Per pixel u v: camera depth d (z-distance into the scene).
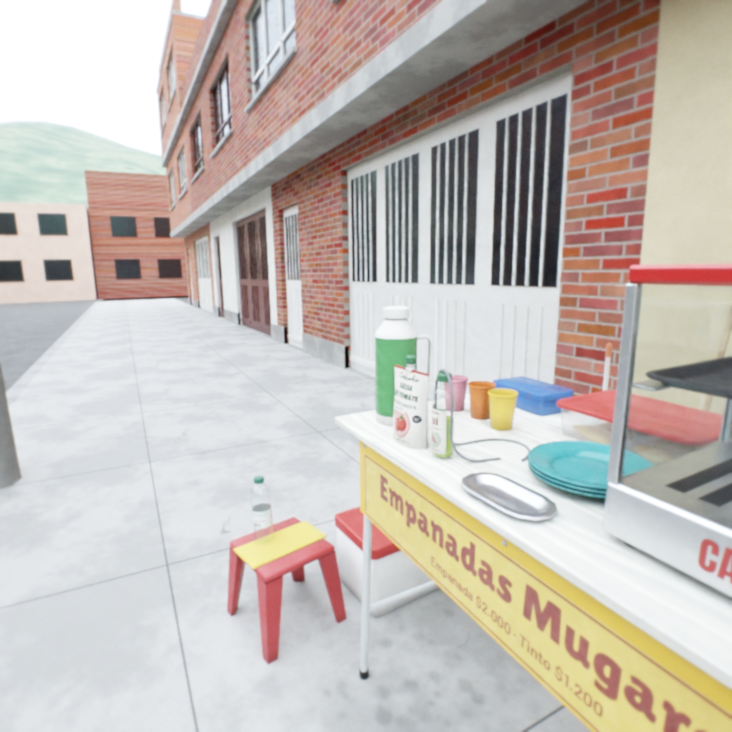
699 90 1.985
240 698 1.260
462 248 3.626
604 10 2.320
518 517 0.653
